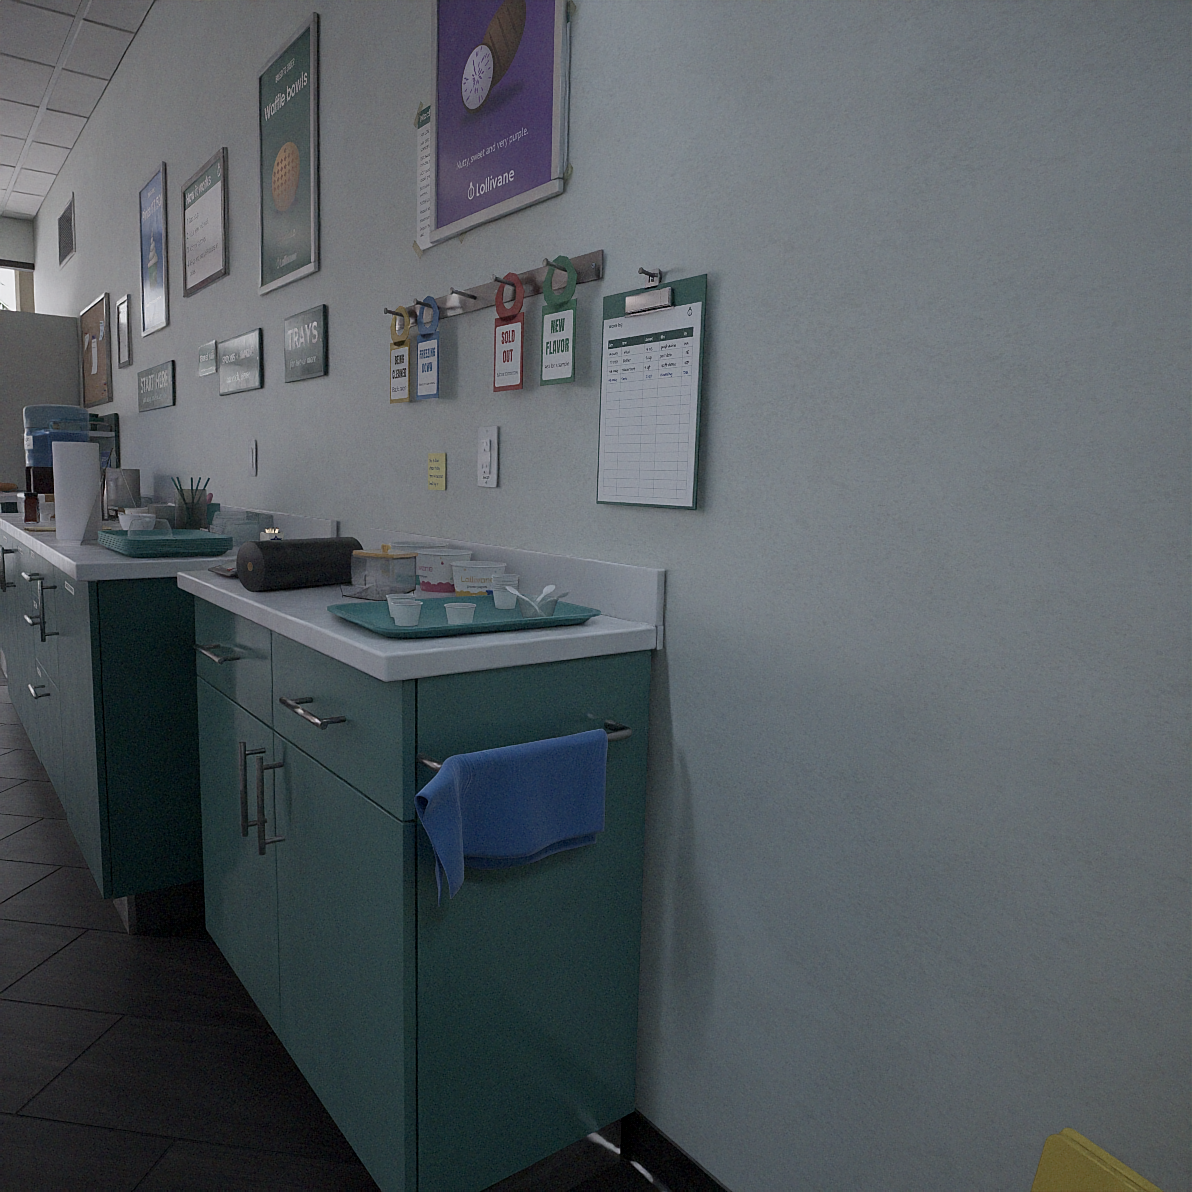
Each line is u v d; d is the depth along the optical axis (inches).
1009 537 36.46
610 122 54.65
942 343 38.28
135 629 81.88
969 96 36.63
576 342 58.61
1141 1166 33.59
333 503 92.73
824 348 43.15
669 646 53.15
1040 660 35.73
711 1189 52.54
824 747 44.52
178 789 85.83
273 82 99.15
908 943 41.29
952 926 39.46
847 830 43.69
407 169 75.85
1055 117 33.98
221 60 114.82
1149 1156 33.35
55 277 238.61
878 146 40.14
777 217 44.92
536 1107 52.30
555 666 49.37
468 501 70.81
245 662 64.26
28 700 128.04
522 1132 51.88
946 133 37.53
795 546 45.25
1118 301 32.65
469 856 45.48
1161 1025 32.82
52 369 211.39
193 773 86.51
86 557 83.18
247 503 115.64
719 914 51.08
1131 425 32.56
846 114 41.36
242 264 112.10
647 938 56.31
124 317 168.25
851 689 43.05
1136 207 31.96
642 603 53.71
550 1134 53.23
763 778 47.85
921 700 40.08
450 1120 48.66
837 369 42.63
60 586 93.73
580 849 52.01
